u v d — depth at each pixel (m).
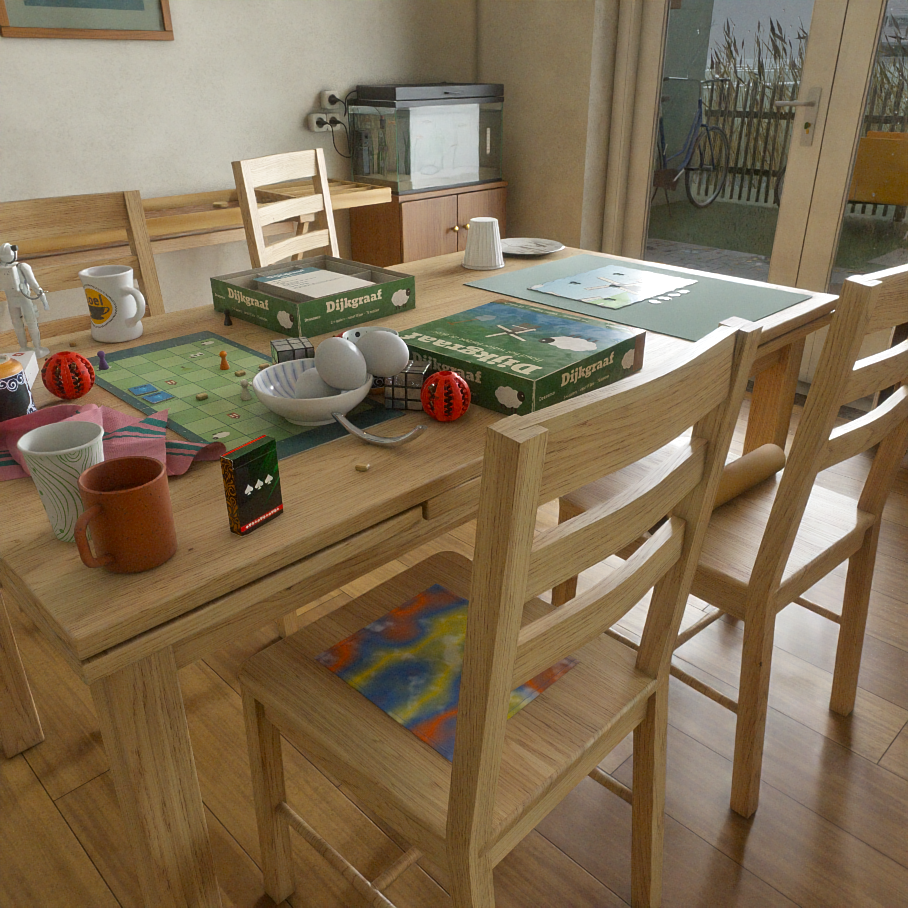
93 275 1.453
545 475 0.657
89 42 2.590
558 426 0.647
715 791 1.482
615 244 3.684
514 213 3.839
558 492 0.677
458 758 0.799
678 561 0.999
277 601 0.945
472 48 3.681
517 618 0.712
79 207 1.704
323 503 0.920
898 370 1.201
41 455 0.789
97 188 2.740
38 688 1.733
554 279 1.846
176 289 3.045
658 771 1.161
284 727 1.092
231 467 0.820
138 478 0.828
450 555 1.360
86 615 0.736
